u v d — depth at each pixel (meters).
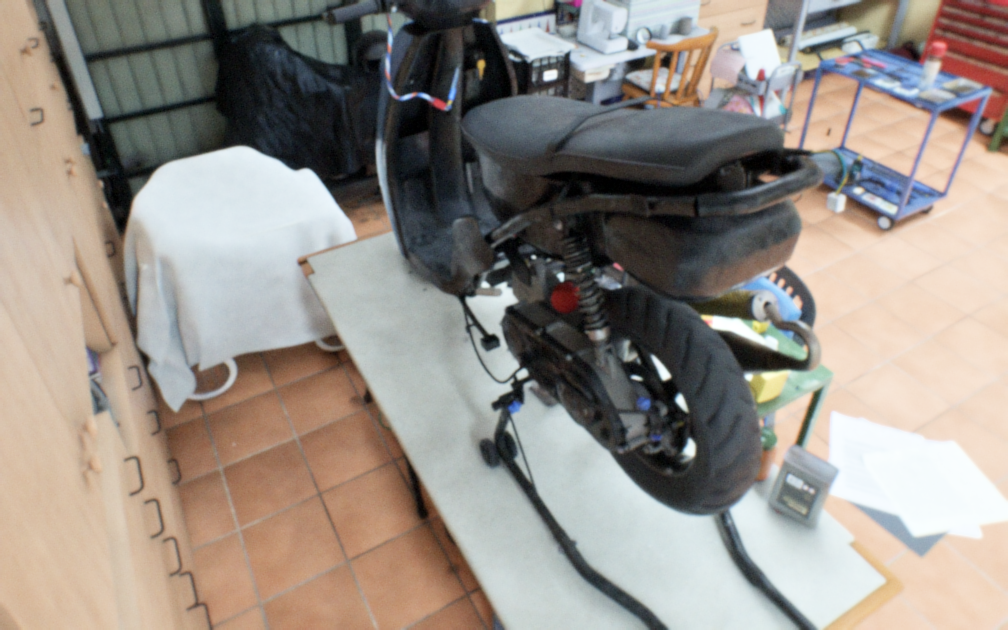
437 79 1.892
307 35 4.092
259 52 3.538
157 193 2.843
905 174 4.204
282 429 2.899
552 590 1.554
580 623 1.493
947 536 2.432
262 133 3.549
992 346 3.193
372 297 2.415
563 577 1.578
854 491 2.589
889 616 2.213
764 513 1.697
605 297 1.450
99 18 3.534
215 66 3.925
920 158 3.634
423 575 2.367
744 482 1.261
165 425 2.930
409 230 2.094
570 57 4.187
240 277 2.825
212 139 4.120
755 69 4.209
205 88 3.952
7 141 1.448
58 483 0.990
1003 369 3.074
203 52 3.858
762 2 5.131
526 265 1.637
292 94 3.535
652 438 1.353
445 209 2.136
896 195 4.050
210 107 4.019
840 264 3.727
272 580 2.364
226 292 2.822
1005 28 4.563
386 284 2.472
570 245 1.344
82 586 0.940
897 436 2.790
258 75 3.546
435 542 2.466
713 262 1.041
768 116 4.269
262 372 3.172
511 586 1.564
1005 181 4.387
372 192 4.130
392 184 1.965
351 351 2.199
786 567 1.583
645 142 1.087
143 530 1.556
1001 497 2.551
